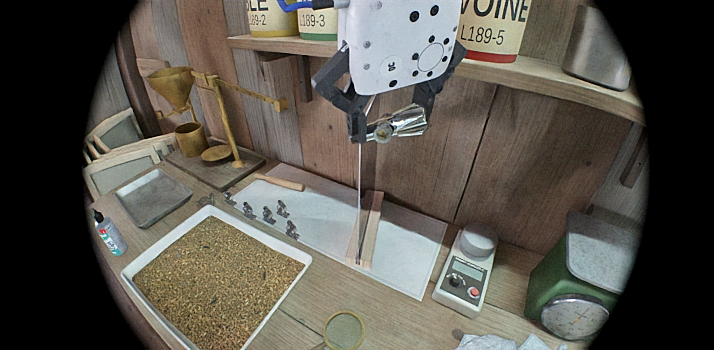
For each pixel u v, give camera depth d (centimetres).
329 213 61.2
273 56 46.3
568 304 33.5
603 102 23.1
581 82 24.9
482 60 29.1
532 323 39.6
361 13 16.2
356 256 48.3
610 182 38.6
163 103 103.6
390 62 19.7
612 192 39.1
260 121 75.7
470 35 28.2
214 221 57.1
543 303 37.1
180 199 63.0
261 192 66.9
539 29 33.8
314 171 75.5
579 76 25.8
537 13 32.8
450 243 54.8
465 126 47.1
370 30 17.1
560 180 43.2
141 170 79.1
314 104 62.0
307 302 42.9
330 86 21.1
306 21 37.2
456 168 52.5
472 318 40.4
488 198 52.5
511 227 53.2
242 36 45.1
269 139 78.1
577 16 24.6
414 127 26.5
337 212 61.6
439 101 47.0
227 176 69.1
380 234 56.3
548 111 38.9
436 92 26.6
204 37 68.8
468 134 47.6
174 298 40.6
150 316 37.4
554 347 35.6
